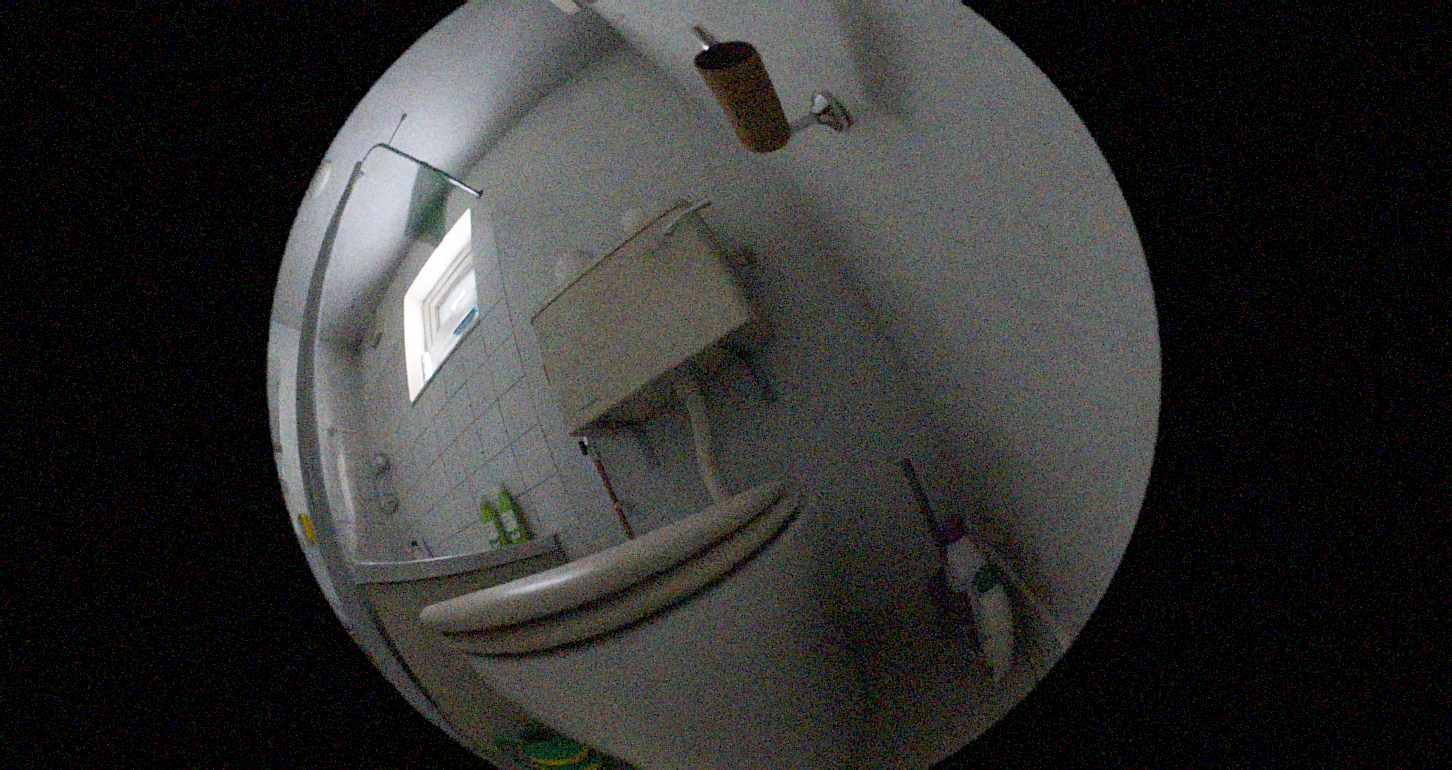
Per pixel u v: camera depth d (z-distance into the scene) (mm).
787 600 276
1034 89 50
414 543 1254
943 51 93
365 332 1824
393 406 1458
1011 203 143
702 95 872
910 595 661
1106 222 59
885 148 258
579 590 175
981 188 166
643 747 167
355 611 238
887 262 473
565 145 1198
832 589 468
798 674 263
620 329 766
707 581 221
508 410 1097
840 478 770
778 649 247
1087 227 80
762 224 894
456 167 1405
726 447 859
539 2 715
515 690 160
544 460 1024
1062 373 166
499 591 178
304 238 692
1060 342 157
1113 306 81
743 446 847
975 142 138
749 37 292
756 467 832
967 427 474
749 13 231
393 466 1427
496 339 1156
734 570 260
